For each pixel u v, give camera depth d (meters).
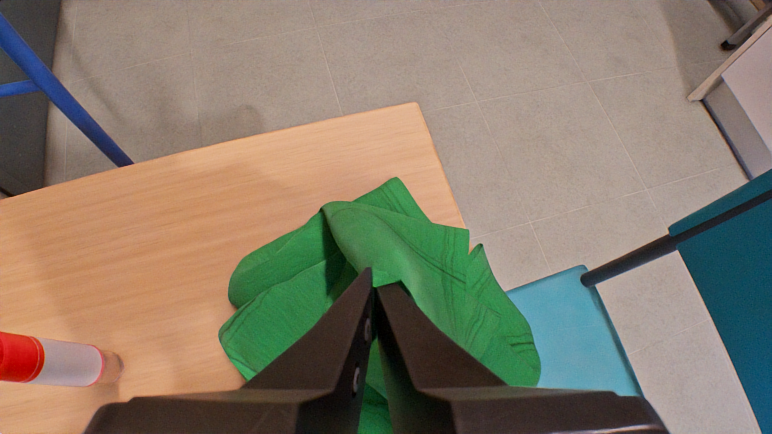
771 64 1.005
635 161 1.203
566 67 1.319
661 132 1.253
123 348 0.239
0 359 0.135
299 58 1.253
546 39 1.359
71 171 1.066
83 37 1.242
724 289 0.371
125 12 1.290
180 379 0.236
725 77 1.158
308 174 0.291
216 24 1.287
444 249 0.261
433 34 1.327
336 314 0.095
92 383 0.200
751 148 1.190
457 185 1.129
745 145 1.208
